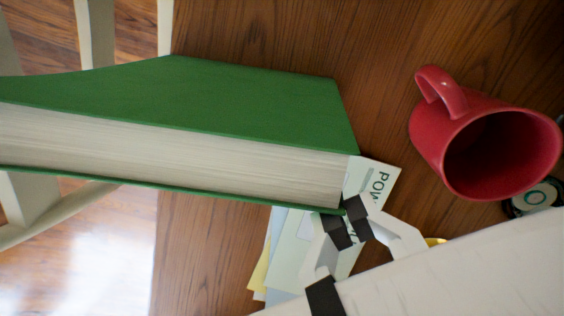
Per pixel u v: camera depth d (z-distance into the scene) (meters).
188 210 0.403
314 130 0.156
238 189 0.151
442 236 0.397
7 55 0.381
